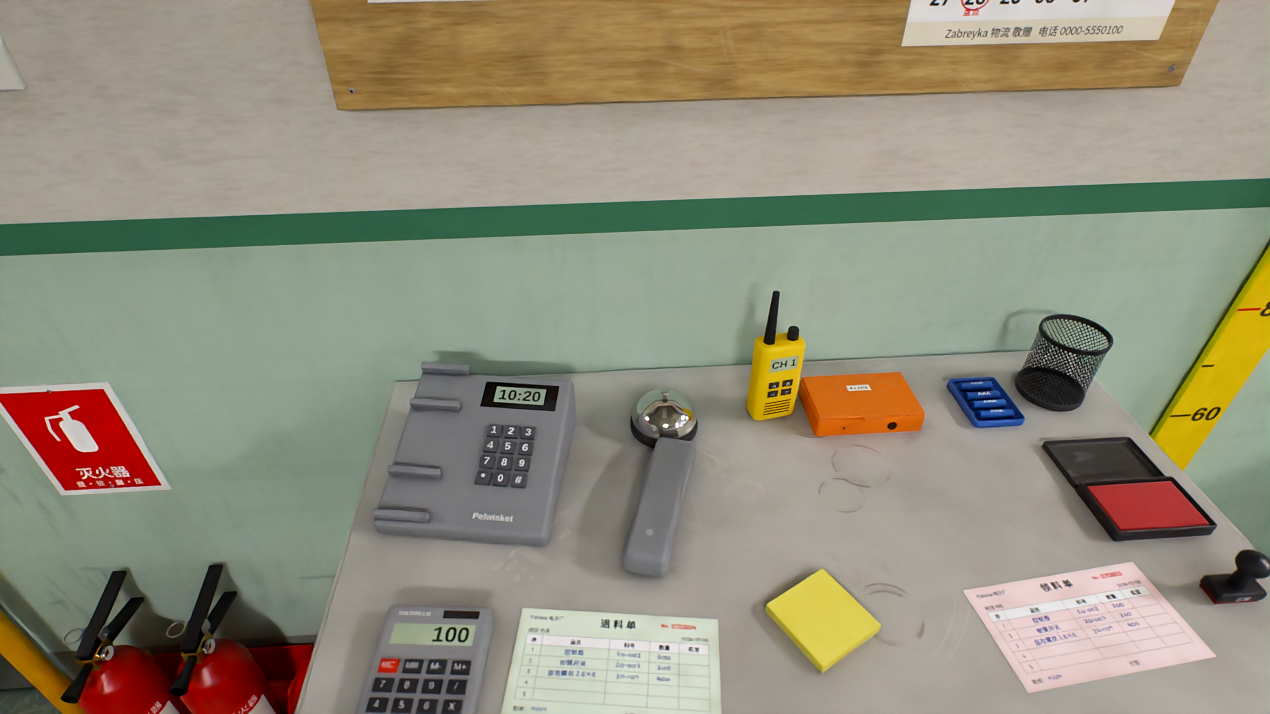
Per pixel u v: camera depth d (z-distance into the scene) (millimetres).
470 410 828
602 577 716
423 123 762
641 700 615
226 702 1124
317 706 614
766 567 724
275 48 706
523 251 865
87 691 1090
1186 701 613
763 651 651
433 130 767
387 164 786
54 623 1254
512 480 768
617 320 938
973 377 946
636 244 870
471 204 823
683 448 813
